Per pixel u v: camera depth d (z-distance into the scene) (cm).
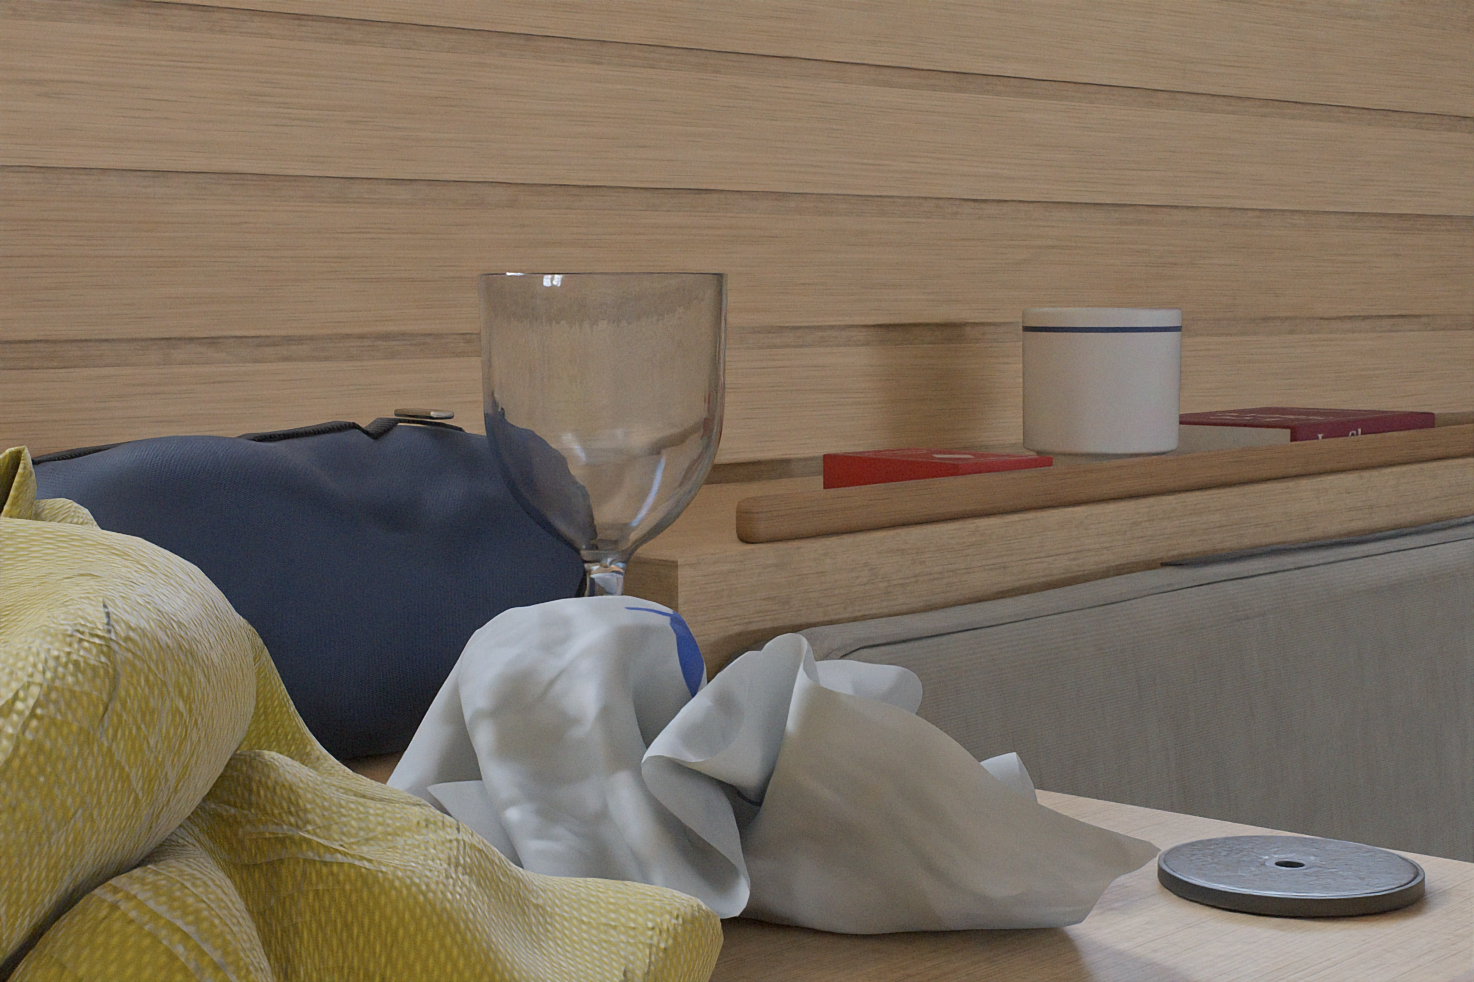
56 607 43.1
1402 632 116.4
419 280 108.2
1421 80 163.7
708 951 49.2
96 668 40.7
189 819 46.2
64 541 48.9
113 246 97.8
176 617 44.5
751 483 121.4
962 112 132.2
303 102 103.4
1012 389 136.6
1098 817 71.7
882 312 128.9
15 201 94.8
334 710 77.6
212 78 100.4
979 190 133.6
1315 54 155.0
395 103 106.7
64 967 36.8
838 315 126.6
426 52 107.7
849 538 96.0
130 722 40.7
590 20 114.0
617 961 46.8
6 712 38.7
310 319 104.4
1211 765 102.5
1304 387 156.4
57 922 37.3
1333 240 157.7
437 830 47.6
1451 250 167.7
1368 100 159.5
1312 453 125.0
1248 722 105.0
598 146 114.8
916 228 130.3
